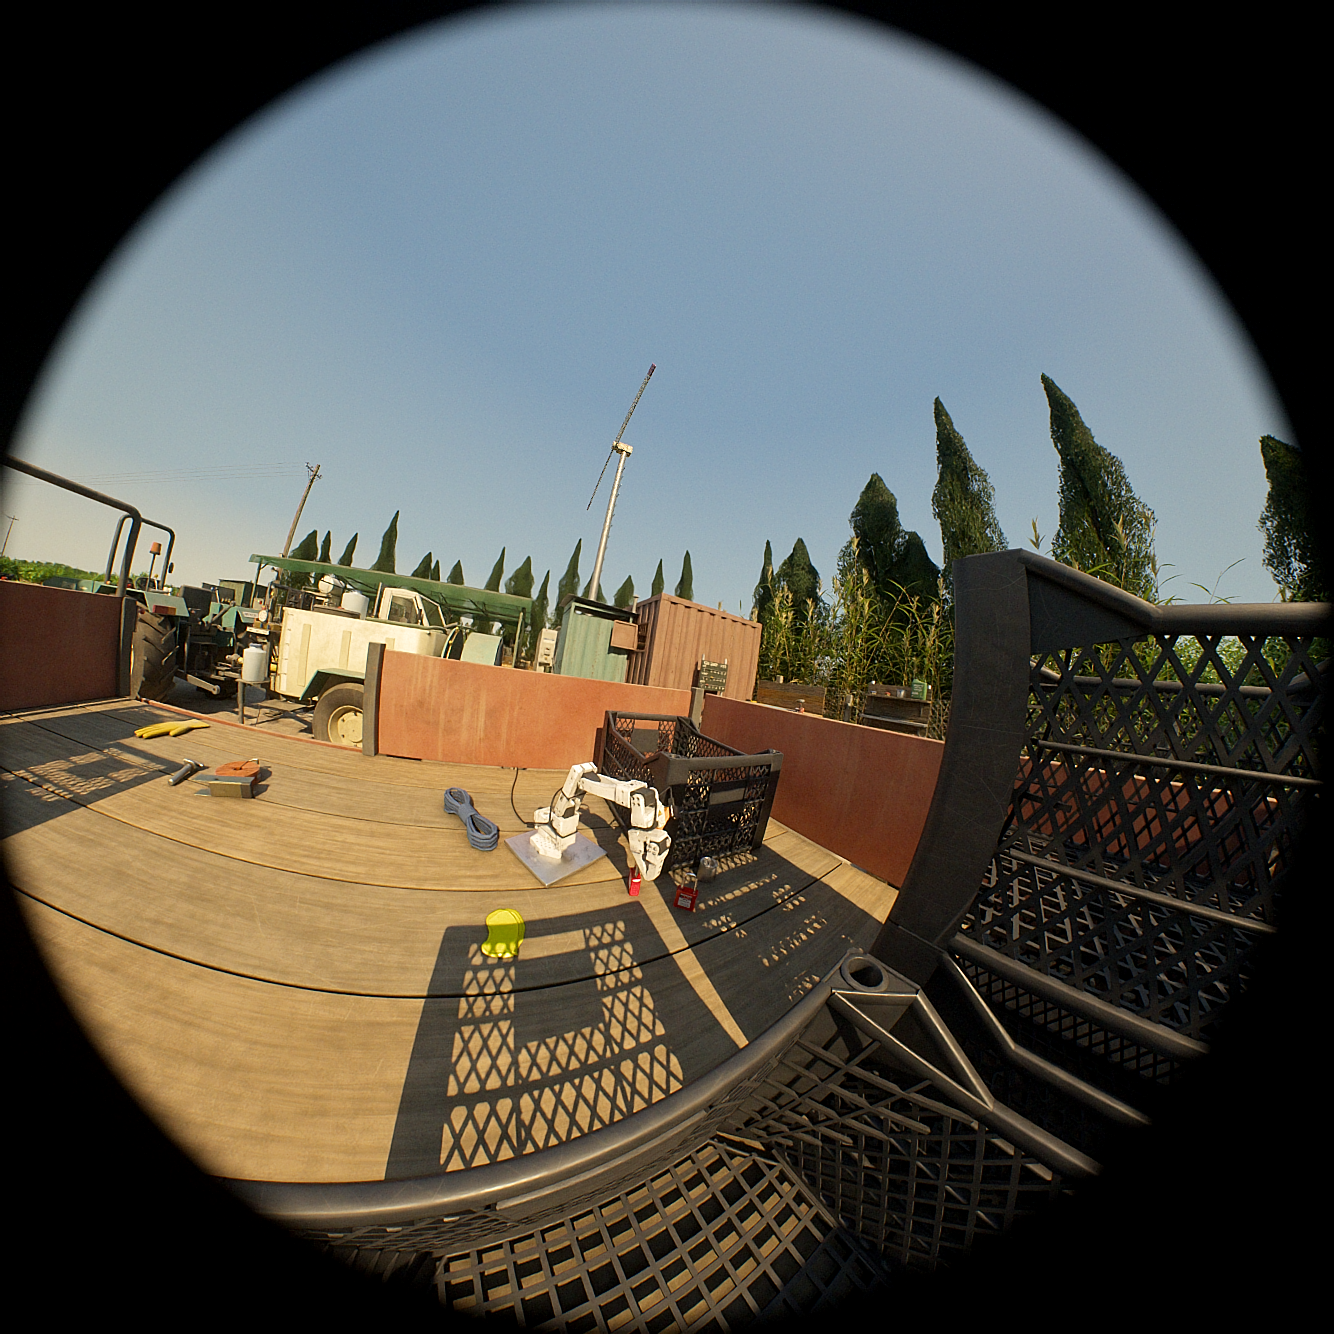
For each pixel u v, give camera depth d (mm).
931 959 93
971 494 3574
